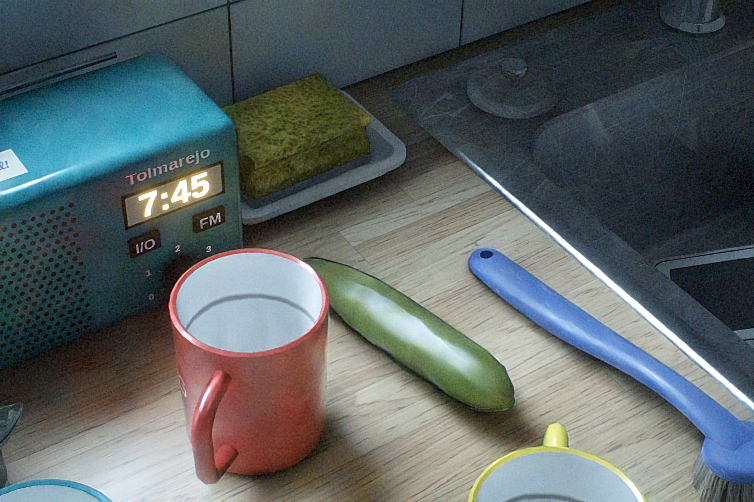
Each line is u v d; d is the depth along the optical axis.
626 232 1.102
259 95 0.921
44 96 0.775
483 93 0.990
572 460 0.621
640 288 0.842
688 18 1.067
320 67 0.981
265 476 0.726
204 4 0.889
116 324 0.812
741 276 1.045
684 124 1.071
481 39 1.064
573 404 0.771
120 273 0.775
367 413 0.762
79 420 0.753
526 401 0.772
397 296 0.786
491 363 0.738
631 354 0.755
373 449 0.742
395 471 0.730
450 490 0.721
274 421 0.696
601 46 1.057
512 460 0.616
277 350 0.664
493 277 0.832
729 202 1.166
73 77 0.793
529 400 0.772
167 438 0.744
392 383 0.780
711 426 0.711
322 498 0.715
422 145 0.956
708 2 1.056
